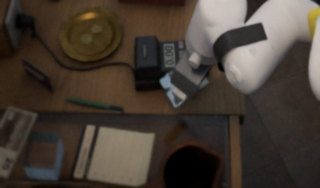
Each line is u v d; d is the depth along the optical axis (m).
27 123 1.050
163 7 1.272
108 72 1.143
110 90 1.115
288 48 0.749
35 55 1.155
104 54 1.155
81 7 1.251
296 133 2.156
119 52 1.179
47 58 1.152
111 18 1.221
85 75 1.133
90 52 1.166
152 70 1.088
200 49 0.792
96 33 1.198
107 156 1.011
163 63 1.110
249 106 2.218
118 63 1.154
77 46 1.173
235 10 0.728
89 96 1.102
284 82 2.309
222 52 0.713
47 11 1.235
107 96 1.106
